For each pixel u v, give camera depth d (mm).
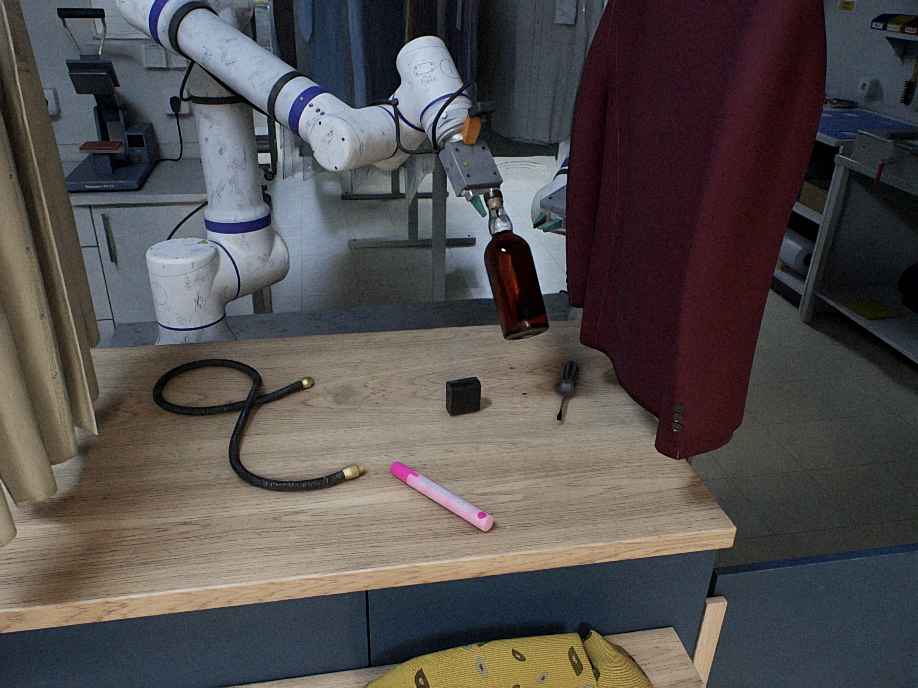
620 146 1176
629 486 1168
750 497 2607
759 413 3089
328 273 4294
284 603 1038
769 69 769
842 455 2842
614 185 1206
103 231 2564
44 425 1003
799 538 2428
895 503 2598
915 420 3071
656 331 1094
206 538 1043
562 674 1042
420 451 1235
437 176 3509
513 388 1421
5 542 816
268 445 1240
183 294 1725
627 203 1148
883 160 3159
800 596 1257
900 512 2556
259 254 1857
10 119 926
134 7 1484
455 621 1115
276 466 1190
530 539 1057
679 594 1177
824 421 3048
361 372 1460
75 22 2679
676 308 1045
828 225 3632
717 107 894
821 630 1310
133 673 1046
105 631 1003
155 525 1063
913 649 1387
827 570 1239
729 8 851
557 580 1114
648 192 1067
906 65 4017
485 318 2117
